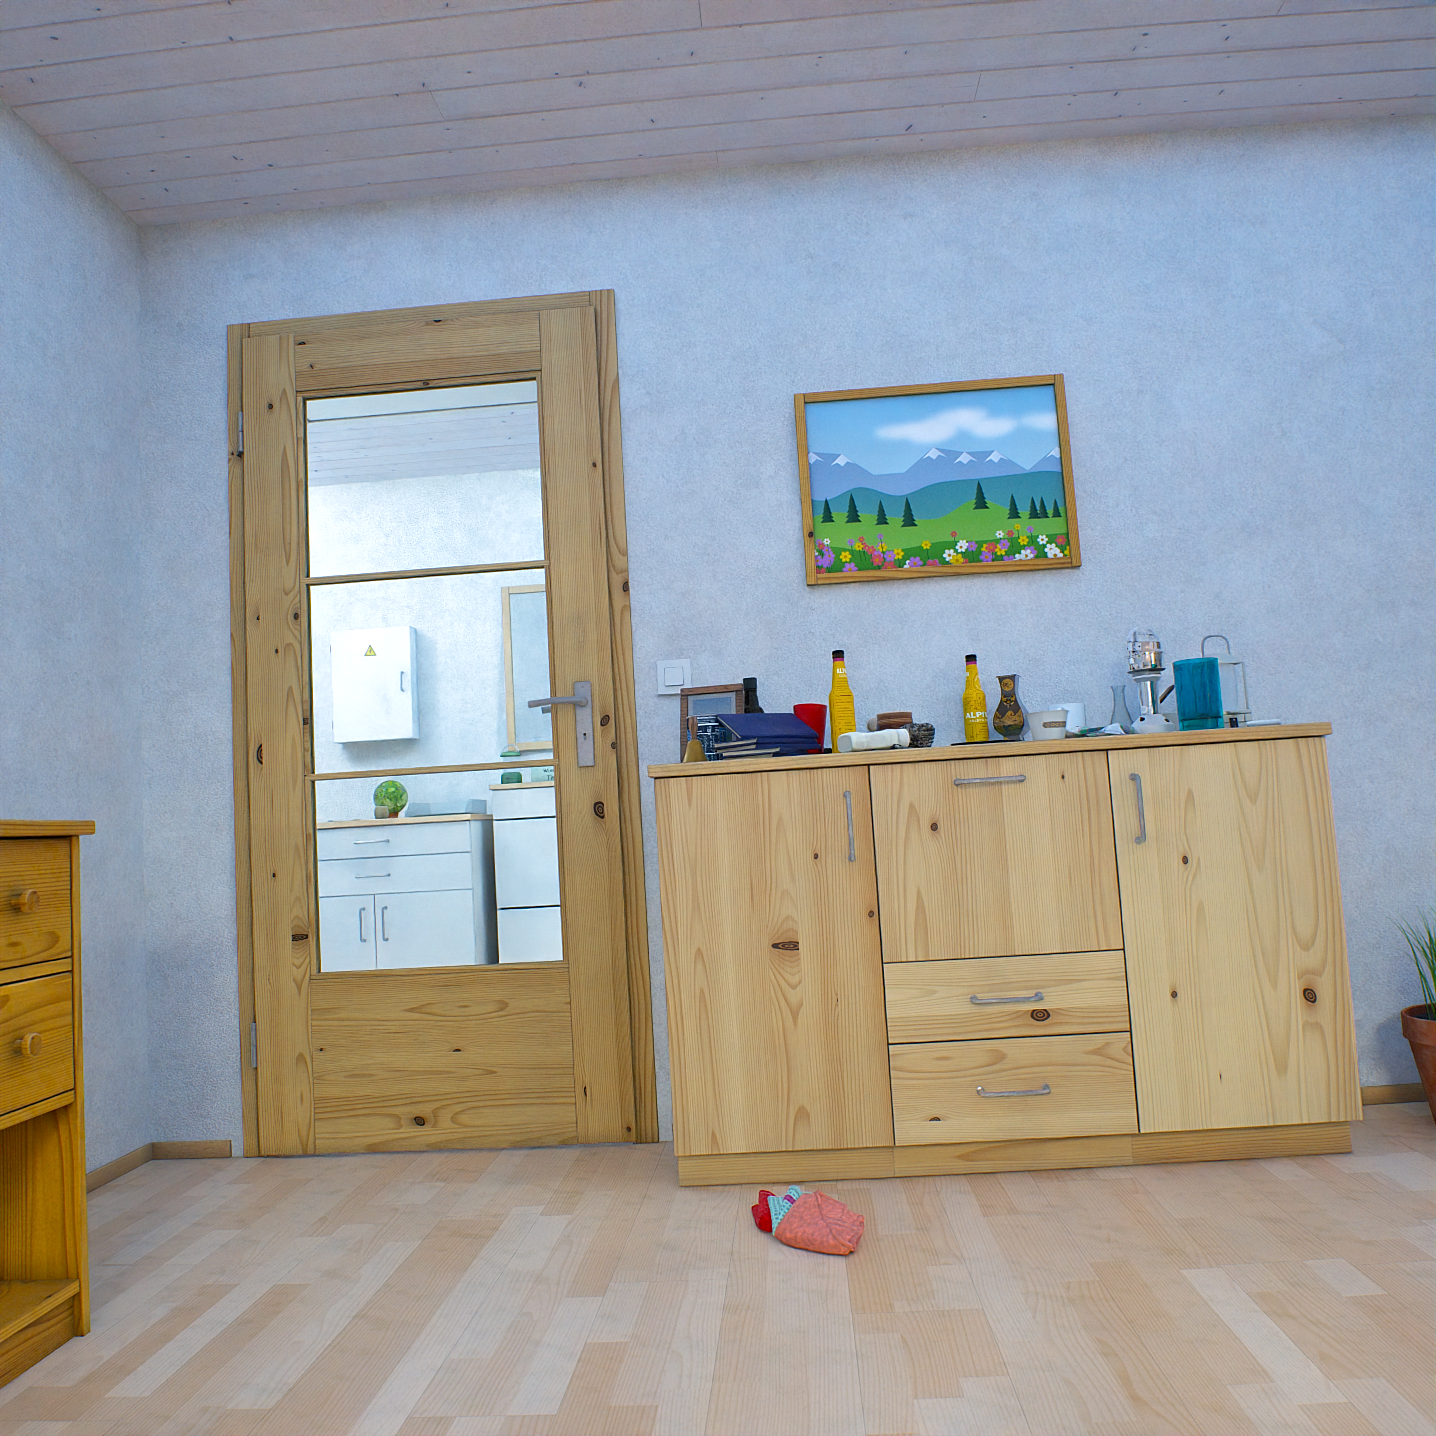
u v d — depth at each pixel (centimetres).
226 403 301.2
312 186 294.6
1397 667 276.5
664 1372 157.4
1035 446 285.4
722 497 290.6
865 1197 226.6
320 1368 163.8
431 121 271.0
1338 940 230.3
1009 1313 169.3
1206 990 231.1
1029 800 236.7
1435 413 281.5
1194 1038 230.4
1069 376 288.0
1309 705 277.0
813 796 239.5
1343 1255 181.2
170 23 231.7
